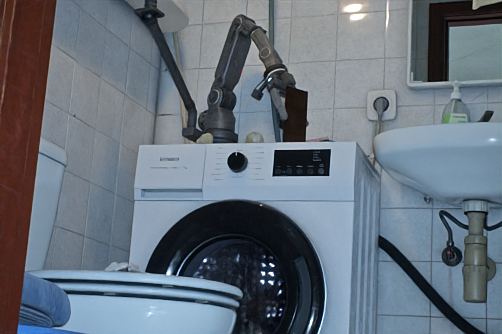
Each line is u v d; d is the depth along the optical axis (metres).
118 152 2.771
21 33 1.050
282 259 2.283
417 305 2.601
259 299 2.625
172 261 2.362
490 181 2.314
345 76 2.834
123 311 1.651
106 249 2.691
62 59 2.477
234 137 2.719
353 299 2.298
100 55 2.675
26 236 1.074
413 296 2.610
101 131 2.674
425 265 2.620
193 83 3.002
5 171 1.016
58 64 2.458
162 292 1.660
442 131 2.281
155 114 3.021
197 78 3.002
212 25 3.029
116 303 1.653
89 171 2.604
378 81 2.795
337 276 2.275
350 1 2.887
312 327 2.221
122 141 2.797
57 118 2.449
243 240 2.421
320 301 2.232
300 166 2.362
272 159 2.393
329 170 2.337
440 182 2.362
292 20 2.938
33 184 1.089
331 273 2.281
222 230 2.347
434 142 2.287
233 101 2.765
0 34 1.034
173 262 2.362
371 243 2.579
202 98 2.978
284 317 2.255
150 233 2.450
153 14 2.457
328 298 2.269
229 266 2.687
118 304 1.652
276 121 2.833
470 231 2.397
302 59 2.895
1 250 1.007
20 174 1.043
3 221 1.011
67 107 2.498
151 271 2.374
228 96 2.749
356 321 2.357
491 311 2.532
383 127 2.756
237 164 2.391
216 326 1.710
